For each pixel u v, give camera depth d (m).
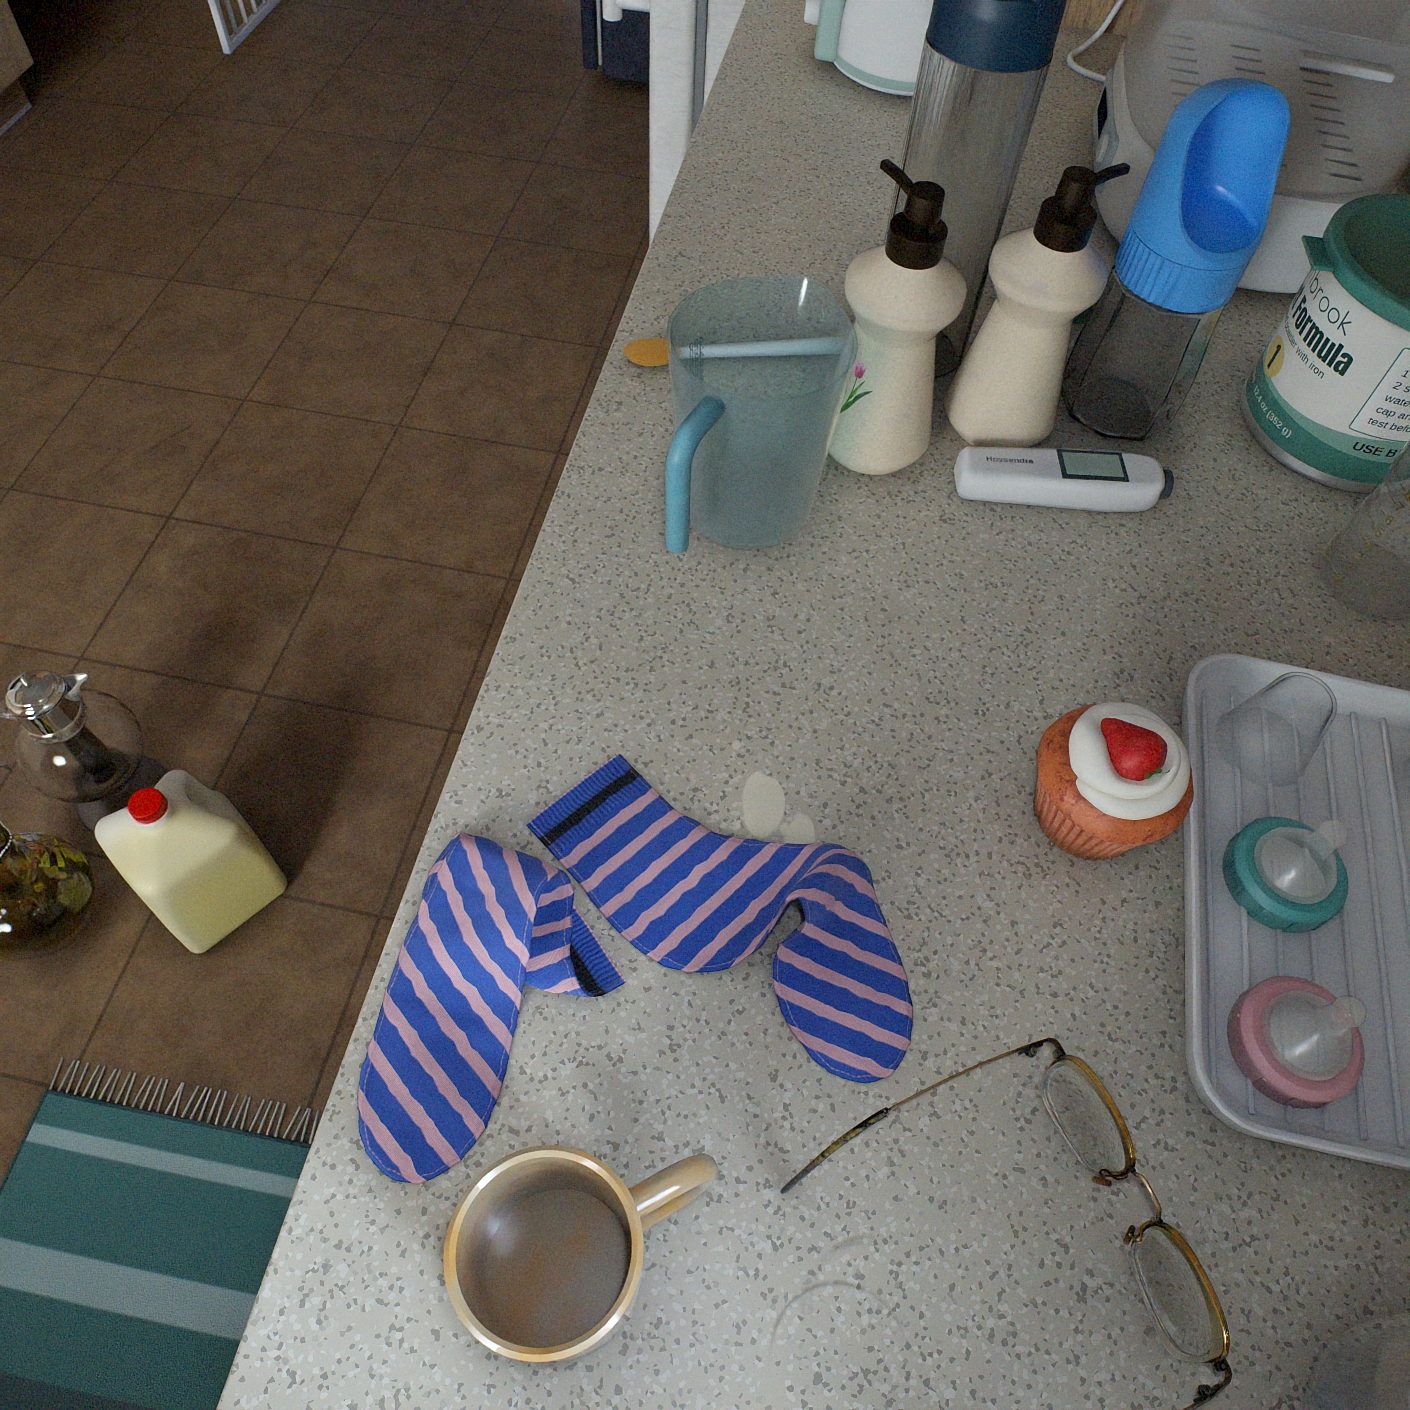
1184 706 0.571
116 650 1.657
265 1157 1.268
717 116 0.894
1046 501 0.656
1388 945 0.509
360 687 1.644
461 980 0.478
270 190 2.342
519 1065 0.464
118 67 2.607
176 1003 1.367
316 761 1.570
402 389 2.010
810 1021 0.479
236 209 2.298
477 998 0.476
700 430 0.523
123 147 2.412
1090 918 0.516
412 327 2.109
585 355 2.089
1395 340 0.600
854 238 0.808
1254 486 0.685
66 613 1.691
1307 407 0.663
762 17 0.997
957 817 0.542
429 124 2.518
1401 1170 0.458
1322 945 0.507
